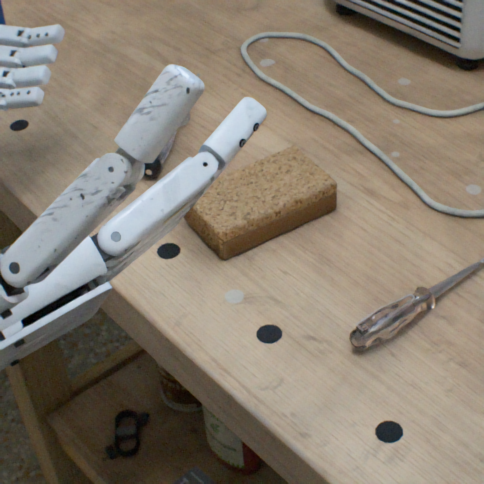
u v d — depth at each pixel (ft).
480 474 2.001
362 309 2.377
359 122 2.947
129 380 4.952
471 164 2.774
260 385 2.218
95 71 3.239
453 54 3.216
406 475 2.013
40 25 3.504
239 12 3.485
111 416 4.783
